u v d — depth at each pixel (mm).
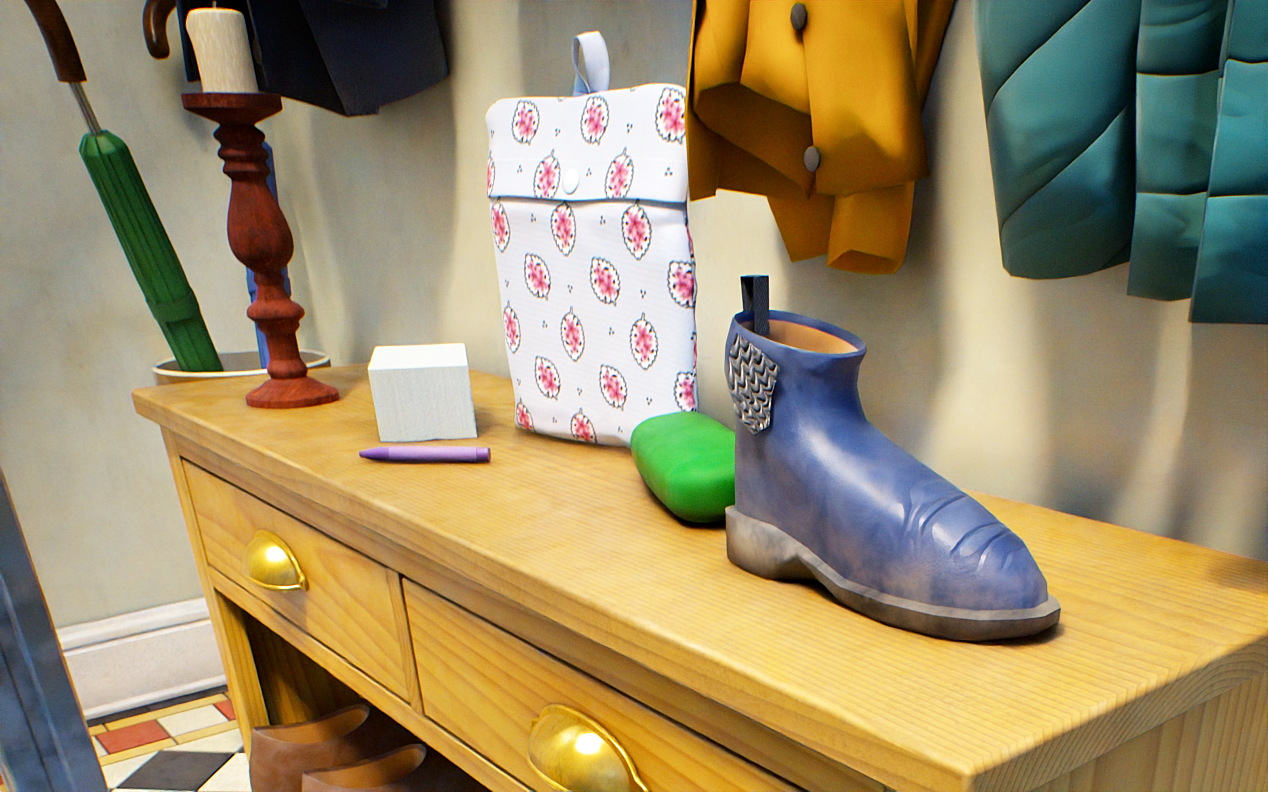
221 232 1471
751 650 483
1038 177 536
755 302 536
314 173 1333
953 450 750
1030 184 540
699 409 936
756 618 517
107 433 1468
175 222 1435
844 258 722
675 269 720
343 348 1432
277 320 949
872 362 779
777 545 549
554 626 611
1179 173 500
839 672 462
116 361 1446
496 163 779
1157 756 502
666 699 549
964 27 646
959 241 694
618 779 595
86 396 1439
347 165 1264
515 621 644
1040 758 415
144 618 1567
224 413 949
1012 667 466
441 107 1082
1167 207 509
